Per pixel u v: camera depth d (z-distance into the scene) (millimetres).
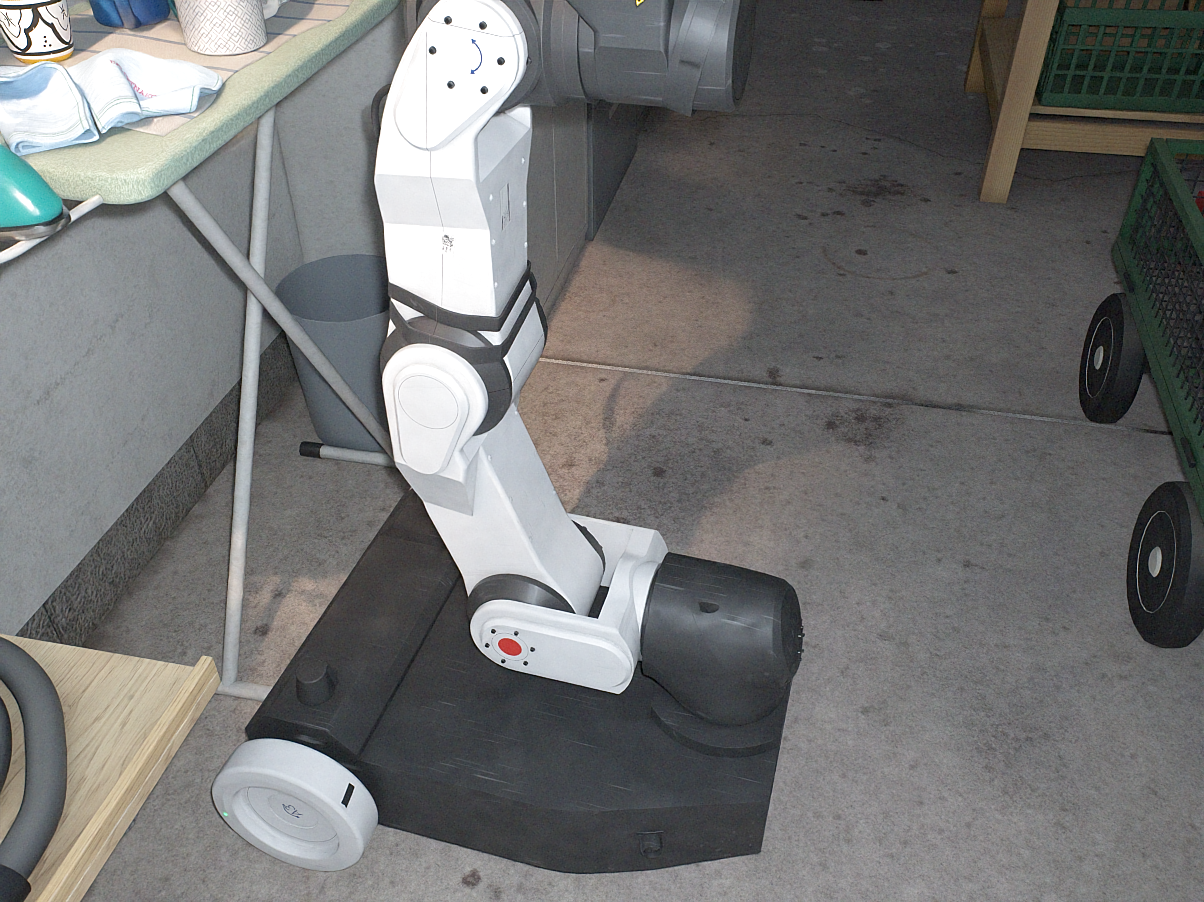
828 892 1317
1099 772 1454
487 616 1253
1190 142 1888
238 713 1534
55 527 1532
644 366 2242
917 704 1543
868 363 2248
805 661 1606
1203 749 1484
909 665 1600
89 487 1594
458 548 1258
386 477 1953
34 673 991
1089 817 1400
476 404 1059
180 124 964
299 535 1830
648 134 3250
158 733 949
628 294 2482
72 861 853
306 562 1778
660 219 2791
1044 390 2167
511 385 1082
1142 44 3004
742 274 2556
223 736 1502
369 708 1305
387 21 1816
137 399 1680
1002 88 2738
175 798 1425
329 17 1220
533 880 1330
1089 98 2728
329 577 1749
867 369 2230
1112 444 2026
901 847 1365
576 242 2553
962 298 2461
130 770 919
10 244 1377
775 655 1207
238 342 1956
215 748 1487
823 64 3745
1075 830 1385
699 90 850
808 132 3256
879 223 2767
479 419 1071
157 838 1379
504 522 1209
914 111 3387
